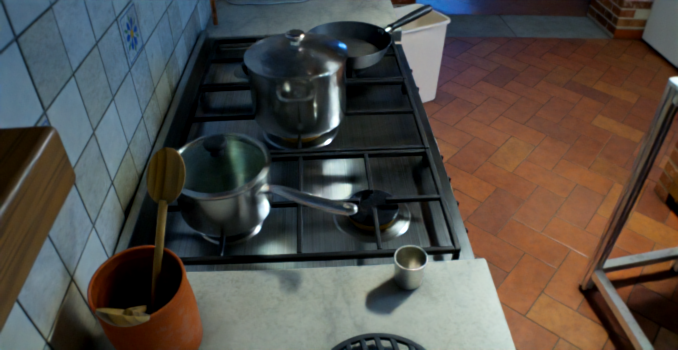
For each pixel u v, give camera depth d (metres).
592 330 1.710
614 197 2.262
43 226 0.175
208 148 0.810
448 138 2.626
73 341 0.635
